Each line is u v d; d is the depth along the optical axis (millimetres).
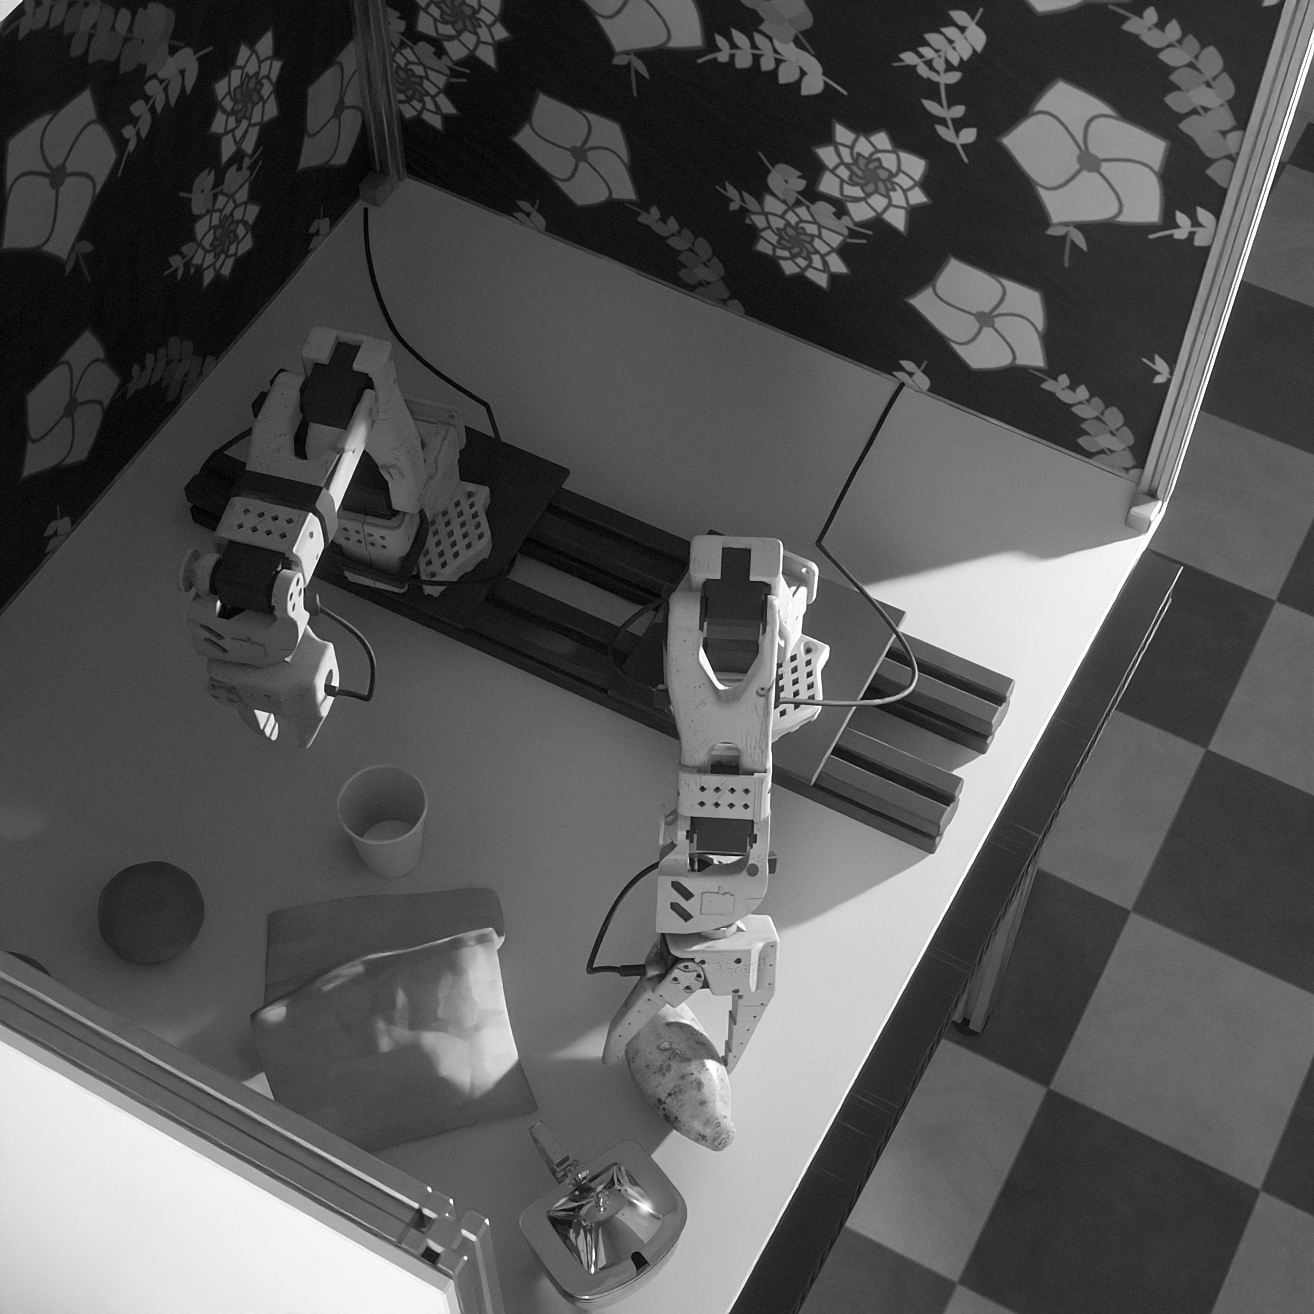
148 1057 695
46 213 1405
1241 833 2474
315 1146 679
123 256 1503
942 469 1627
